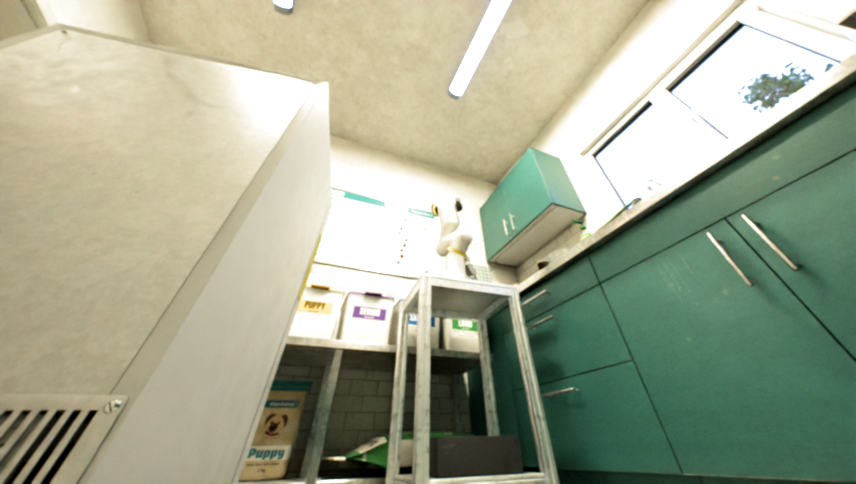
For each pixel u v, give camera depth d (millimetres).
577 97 2519
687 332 844
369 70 2398
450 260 1536
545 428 1004
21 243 281
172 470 294
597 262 1192
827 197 667
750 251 765
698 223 893
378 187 2668
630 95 1995
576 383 1131
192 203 356
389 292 2034
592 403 1050
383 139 2931
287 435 1217
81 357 237
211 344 329
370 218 2379
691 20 1727
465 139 2954
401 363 1302
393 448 1092
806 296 656
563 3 2067
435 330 1572
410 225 2500
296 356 1385
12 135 358
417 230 2495
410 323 1541
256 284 430
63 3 1565
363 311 1477
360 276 2025
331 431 1433
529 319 1474
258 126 481
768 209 754
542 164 2285
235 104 505
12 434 210
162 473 278
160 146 403
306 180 600
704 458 739
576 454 1053
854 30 823
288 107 537
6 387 216
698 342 814
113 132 399
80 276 275
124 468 228
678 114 1669
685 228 923
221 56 2289
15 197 309
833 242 641
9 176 322
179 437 297
